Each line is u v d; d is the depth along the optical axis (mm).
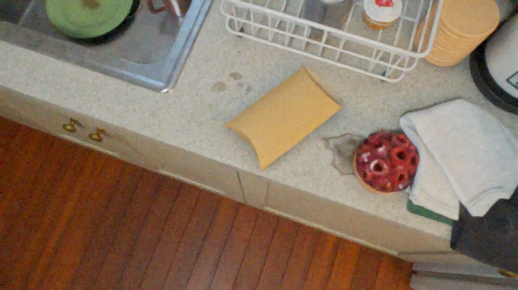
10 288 1445
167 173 1361
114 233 1501
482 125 633
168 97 678
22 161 1585
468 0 615
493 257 585
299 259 1470
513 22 604
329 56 698
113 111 671
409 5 728
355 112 668
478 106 648
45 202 1537
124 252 1481
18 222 1515
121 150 1195
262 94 678
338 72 689
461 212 612
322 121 642
